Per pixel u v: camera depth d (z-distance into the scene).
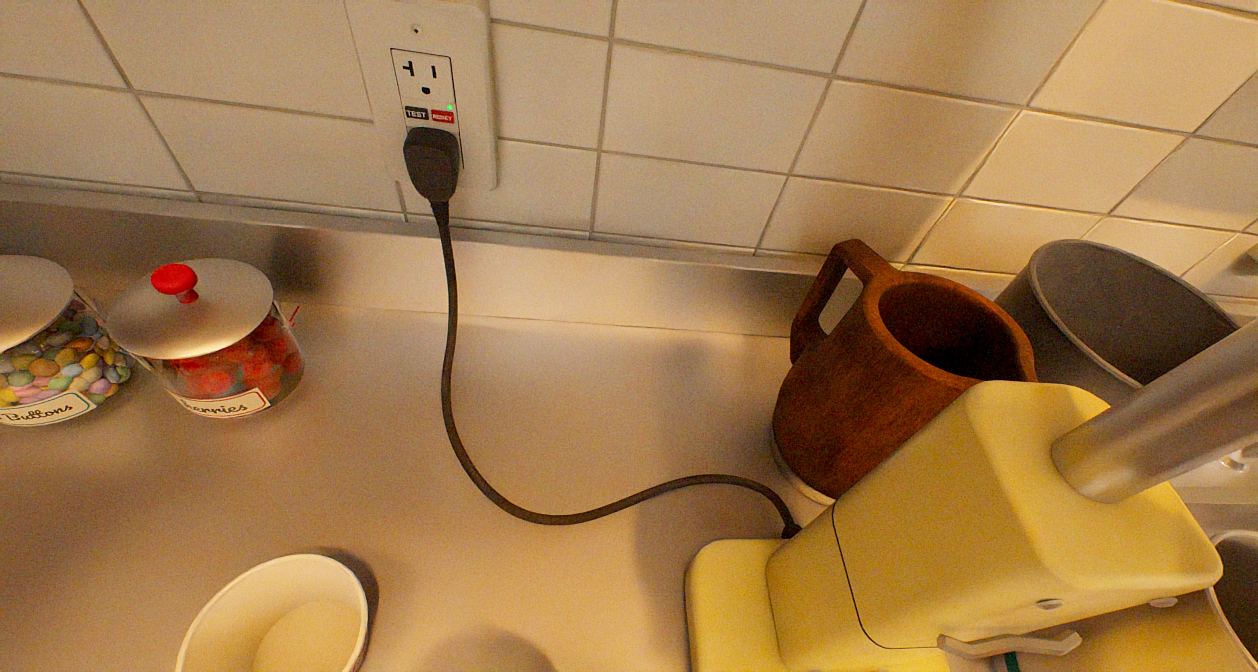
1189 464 0.147
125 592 0.315
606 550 0.379
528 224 0.451
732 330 0.527
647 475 0.420
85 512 0.337
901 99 0.378
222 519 0.348
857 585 0.247
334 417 0.404
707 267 0.455
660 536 0.392
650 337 0.509
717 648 0.321
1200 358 0.140
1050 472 0.174
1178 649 0.258
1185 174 0.445
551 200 0.431
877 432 0.338
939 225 0.475
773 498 0.407
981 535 0.178
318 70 0.341
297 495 0.365
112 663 0.294
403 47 0.301
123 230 0.391
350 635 0.318
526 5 0.318
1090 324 0.463
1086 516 0.166
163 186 0.401
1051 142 0.413
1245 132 0.415
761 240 0.480
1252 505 0.522
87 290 0.434
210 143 0.376
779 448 0.426
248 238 0.403
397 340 0.457
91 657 0.294
